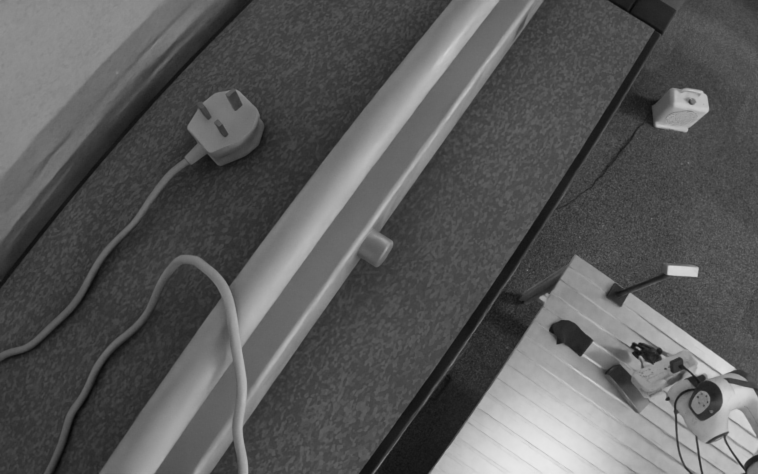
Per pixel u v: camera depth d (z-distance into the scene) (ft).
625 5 1.527
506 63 1.454
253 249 1.308
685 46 9.078
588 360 5.304
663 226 8.136
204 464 1.043
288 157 1.373
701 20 9.256
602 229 8.114
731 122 8.666
